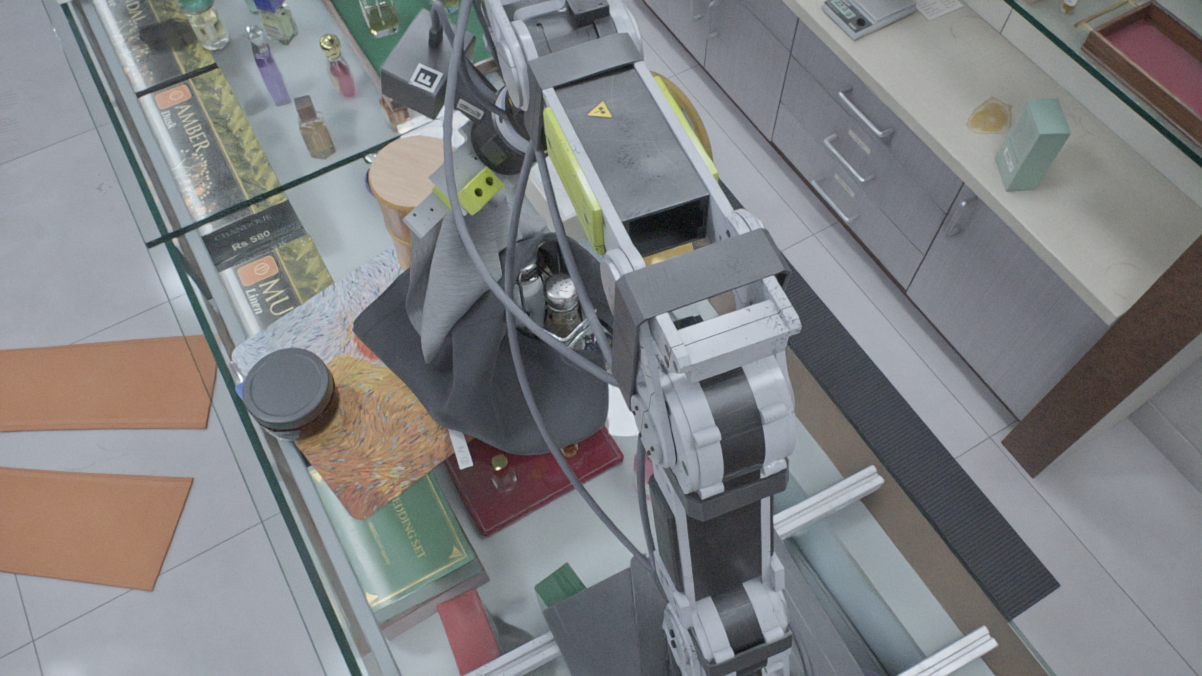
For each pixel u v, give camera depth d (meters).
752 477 0.551
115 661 1.651
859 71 1.682
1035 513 1.777
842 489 0.870
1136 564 1.727
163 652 1.658
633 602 0.812
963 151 1.567
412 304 0.896
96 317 2.008
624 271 0.441
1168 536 1.754
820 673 0.782
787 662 0.682
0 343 1.977
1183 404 1.736
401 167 0.844
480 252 0.858
